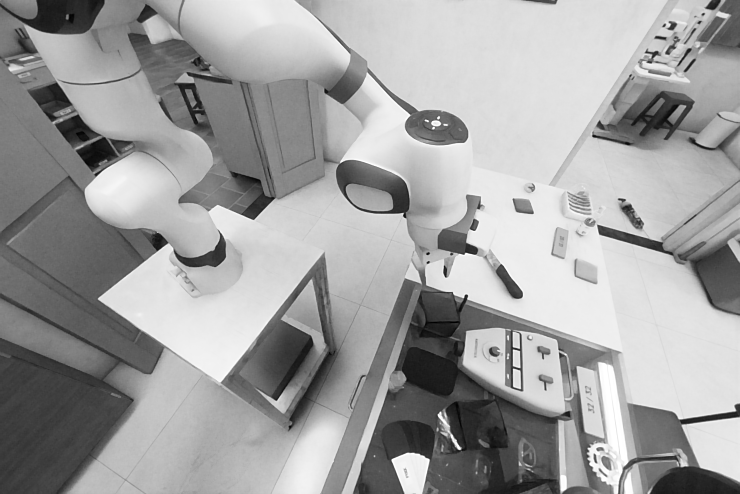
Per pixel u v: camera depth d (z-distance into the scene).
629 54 1.417
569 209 0.925
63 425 0.981
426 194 0.332
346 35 1.867
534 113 1.781
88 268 1.043
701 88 3.237
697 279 1.938
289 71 0.333
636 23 1.330
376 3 1.676
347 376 1.440
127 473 1.139
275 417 1.031
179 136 0.504
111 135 0.417
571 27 1.431
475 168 1.114
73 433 1.025
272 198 2.329
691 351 1.583
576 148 1.863
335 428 1.286
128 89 0.388
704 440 1.290
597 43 1.435
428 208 0.351
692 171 2.906
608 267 1.980
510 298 0.725
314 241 2.035
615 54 1.438
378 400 0.567
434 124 0.300
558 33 1.467
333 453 1.223
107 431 1.230
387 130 0.371
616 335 0.666
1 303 0.928
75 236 0.986
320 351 1.369
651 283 1.900
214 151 2.774
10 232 0.796
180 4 0.248
